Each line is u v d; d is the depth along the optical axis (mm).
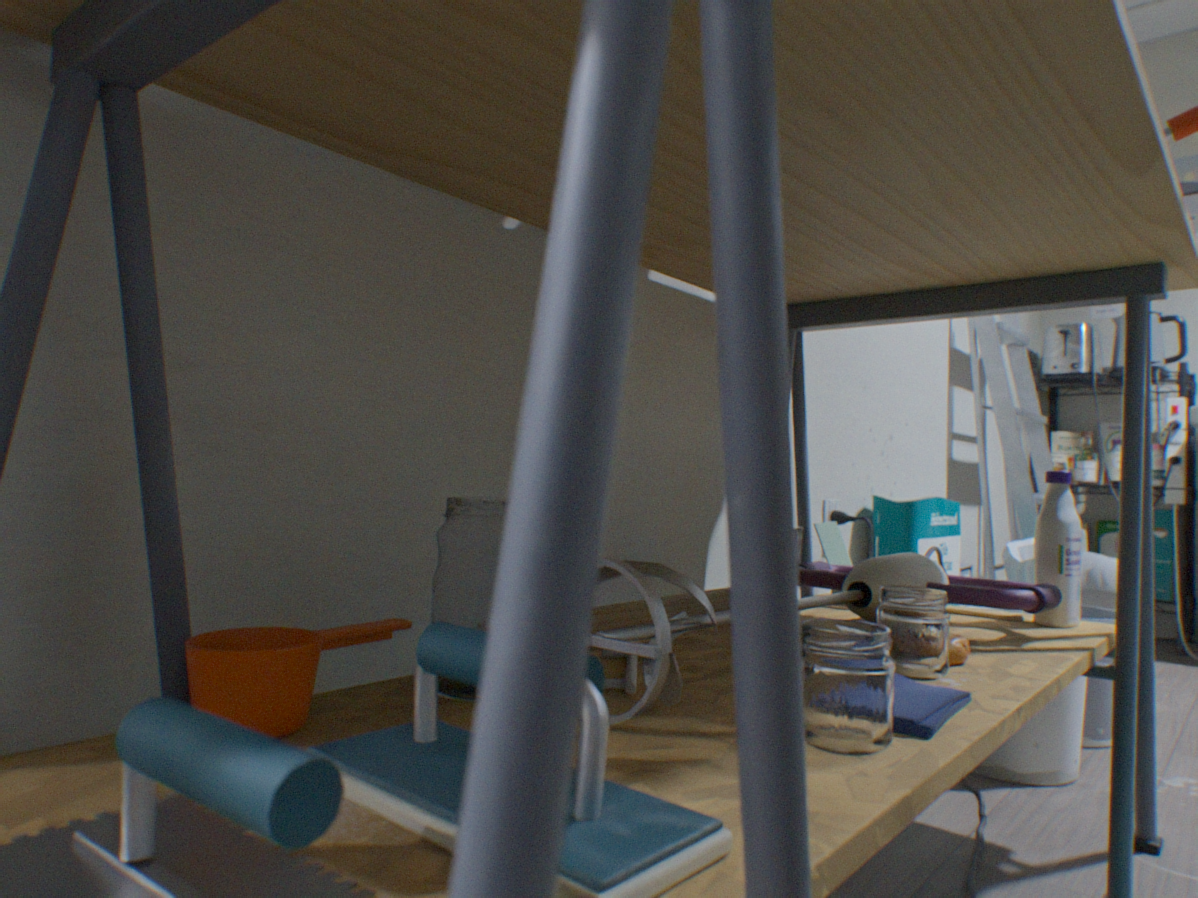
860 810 468
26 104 610
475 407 951
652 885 356
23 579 609
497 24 553
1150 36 2988
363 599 835
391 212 861
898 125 684
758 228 275
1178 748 1613
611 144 215
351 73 629
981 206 870
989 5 511
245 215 740
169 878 351
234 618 732
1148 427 1094
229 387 728
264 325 753
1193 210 2912
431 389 902
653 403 1222
